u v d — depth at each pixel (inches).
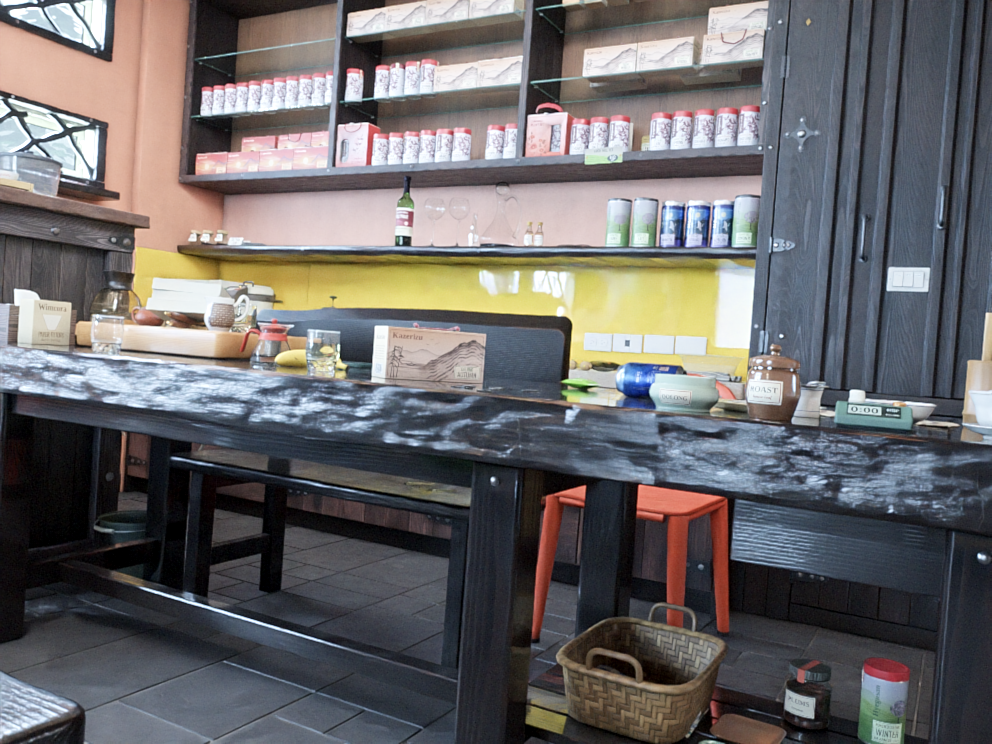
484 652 54.91
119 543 95.68
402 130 154.55
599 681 56.77
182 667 79.77
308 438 63.34
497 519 54.58
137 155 159.39
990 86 98.08
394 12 142.57
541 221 141.54
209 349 80.69
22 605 83.78
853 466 42.45
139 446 158.89
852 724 61.34
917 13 101.86
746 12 115.00
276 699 74.25
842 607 105.00
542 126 128.50
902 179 102.40
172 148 165.00
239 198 175.18
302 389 60.02
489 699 54.68
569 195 139.13
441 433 54.38
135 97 159.24
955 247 99.28
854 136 104.53
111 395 69.99
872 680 58.10
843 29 105.26
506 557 54.22
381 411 56.58
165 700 72.47
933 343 99.98
